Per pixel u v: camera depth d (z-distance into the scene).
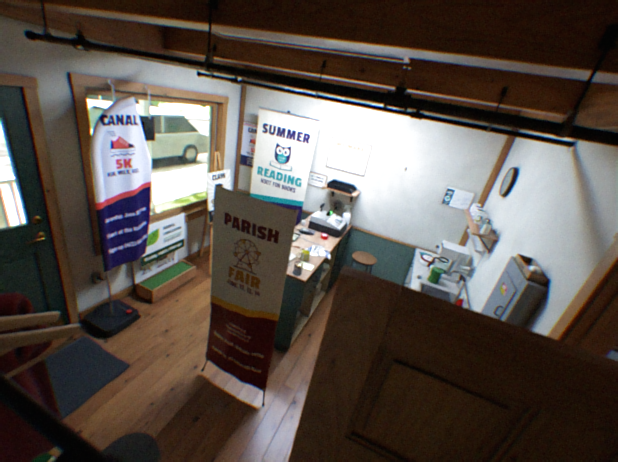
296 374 2.662
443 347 0.494
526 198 2.090
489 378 0.482
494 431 0.526
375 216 3.701
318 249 2.970
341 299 0.537
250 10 1.022
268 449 2.057
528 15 0.748
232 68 1.076
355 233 3.876
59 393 2.138
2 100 1.806
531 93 1.710
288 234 1.741
